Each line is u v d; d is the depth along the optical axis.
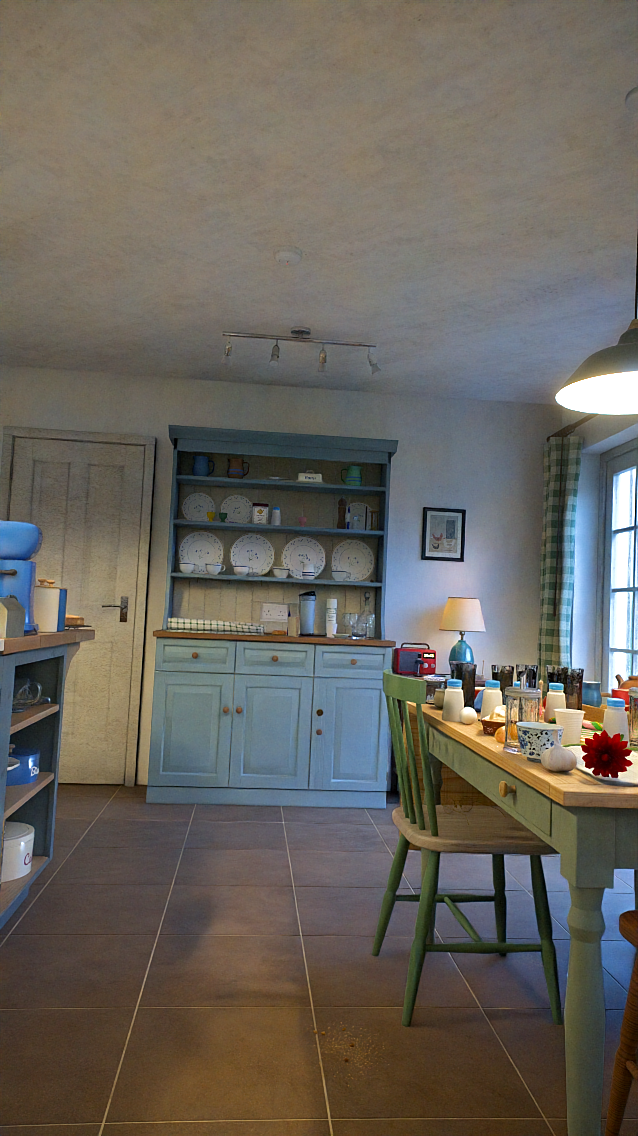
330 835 3.672
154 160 2.455
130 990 2.117
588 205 2.601
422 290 3.307
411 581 4.767
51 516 4.554
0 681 2.109
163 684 4.150
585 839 1.337
